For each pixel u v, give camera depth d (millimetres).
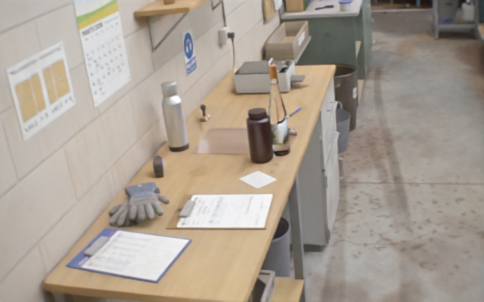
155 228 1872
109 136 2083
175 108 2339
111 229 1888
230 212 1902
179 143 2398
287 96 2890
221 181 2124
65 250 1805
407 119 4806
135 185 2059
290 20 4769
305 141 2366
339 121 4505
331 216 3248
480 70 5786
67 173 1820
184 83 2778
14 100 1550
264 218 1843
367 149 4363
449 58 6268
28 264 1616
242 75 2950
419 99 5202
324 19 4692
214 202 1976
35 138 1653
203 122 2693
